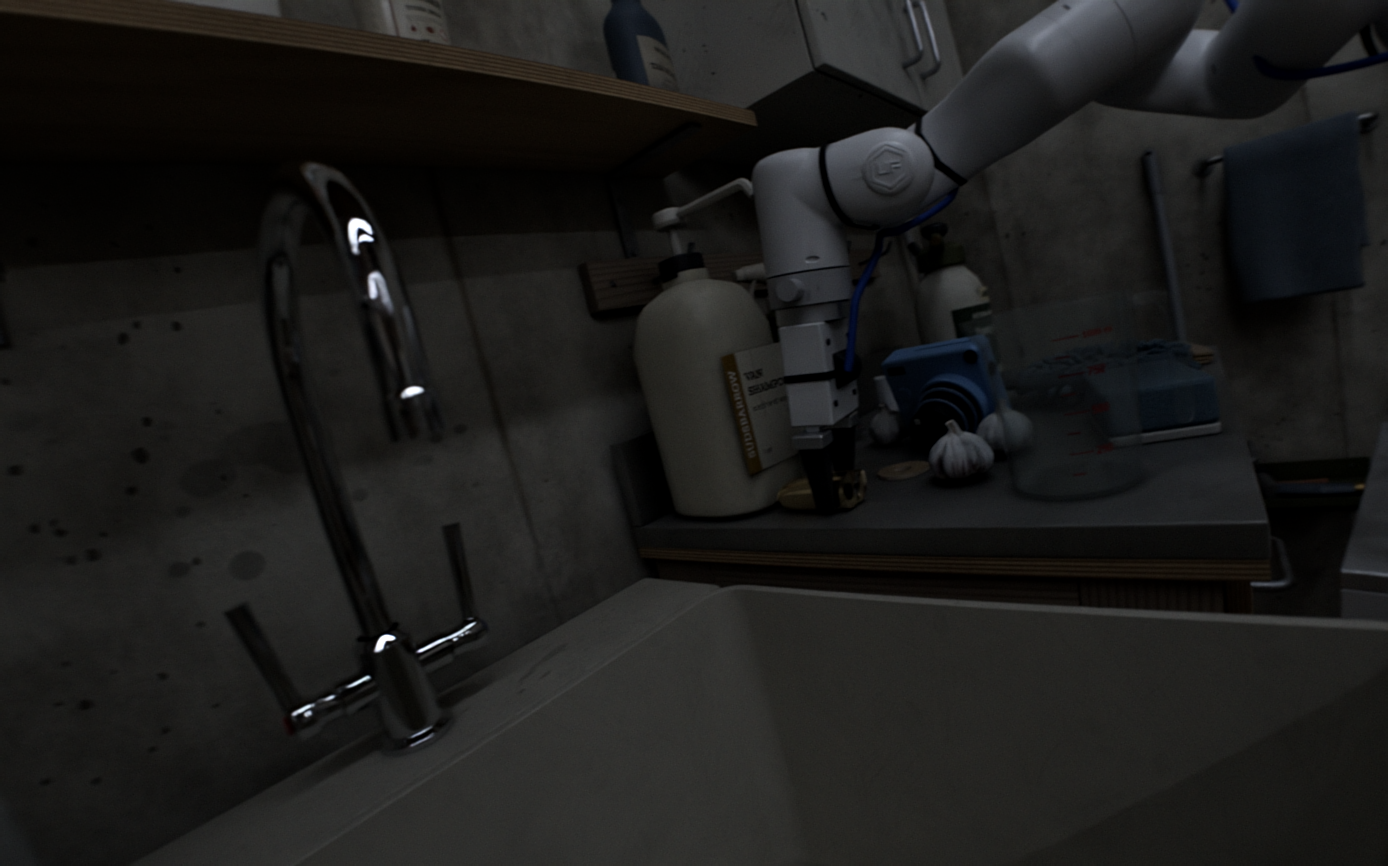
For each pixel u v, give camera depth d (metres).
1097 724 0.349
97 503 0.358
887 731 0.461
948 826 0.439
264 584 0.431
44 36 0.249
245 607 0.329
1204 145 1.033
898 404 0.738
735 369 0.585
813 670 0.499
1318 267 0.912
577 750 0.420
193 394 0.406
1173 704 0.317
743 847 0.523
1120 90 0.475
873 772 0.478
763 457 0.603
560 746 0.411
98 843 0.336
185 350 0.404
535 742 0.398
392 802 0.326
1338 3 0.331
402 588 0.511
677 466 0.643
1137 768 0.336
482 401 0.585
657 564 0.700
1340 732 0.263
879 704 0.461
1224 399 0.564
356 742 0.405
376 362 0.228
